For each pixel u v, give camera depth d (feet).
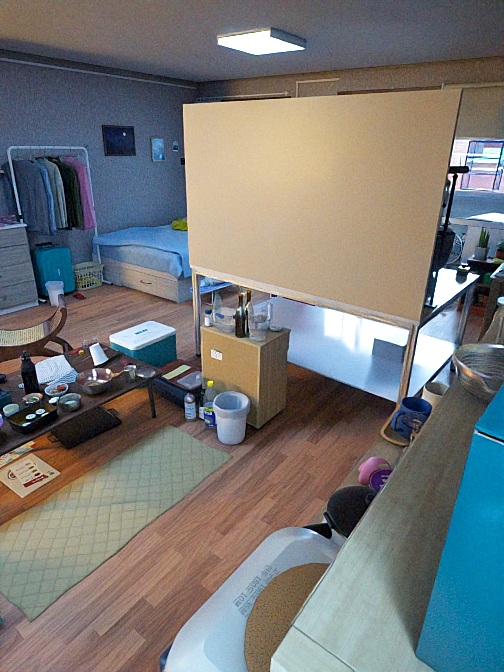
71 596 5.495
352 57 13.873
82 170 15.141
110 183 17.844
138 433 8.592
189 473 7.560
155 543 6.241
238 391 8.642
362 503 2.313
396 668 0.609
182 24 10.361
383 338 10.072
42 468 7.602
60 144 15.821
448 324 14.154
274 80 17.912
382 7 8.831
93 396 7.799
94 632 5.096
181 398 9.340
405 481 0.949
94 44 12.664
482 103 13.895
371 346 10.687
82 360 9.052
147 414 9.197
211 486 7.297
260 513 6.780
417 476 0.964
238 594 1.545
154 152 19.152
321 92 16.907
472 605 0.533
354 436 8.616
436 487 0.934
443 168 6.526
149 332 10.407
